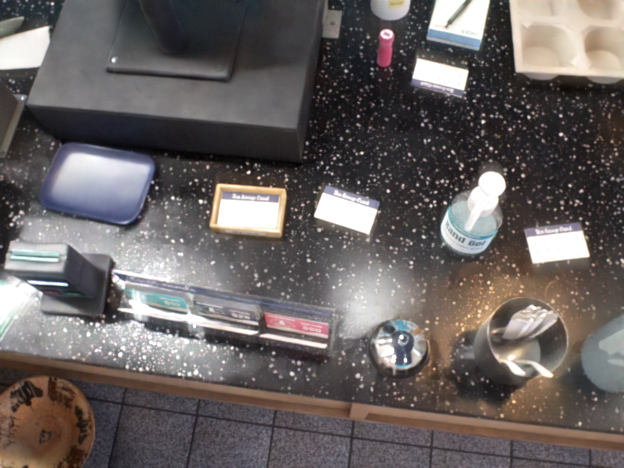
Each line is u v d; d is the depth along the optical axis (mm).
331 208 909
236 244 894
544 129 947
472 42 1000
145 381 1541
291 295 864
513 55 999
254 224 886
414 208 905
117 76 884
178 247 895
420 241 886
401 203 909
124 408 1574
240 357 834
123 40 894
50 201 924
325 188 921
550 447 1505
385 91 981
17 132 977
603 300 846
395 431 1533
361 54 1009
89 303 856
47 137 971
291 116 849
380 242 888
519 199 905
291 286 868
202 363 833
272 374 825
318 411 1501
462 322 841
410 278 867
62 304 857
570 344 825
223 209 896
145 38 894
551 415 792
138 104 865
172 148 946
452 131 950
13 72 1022
